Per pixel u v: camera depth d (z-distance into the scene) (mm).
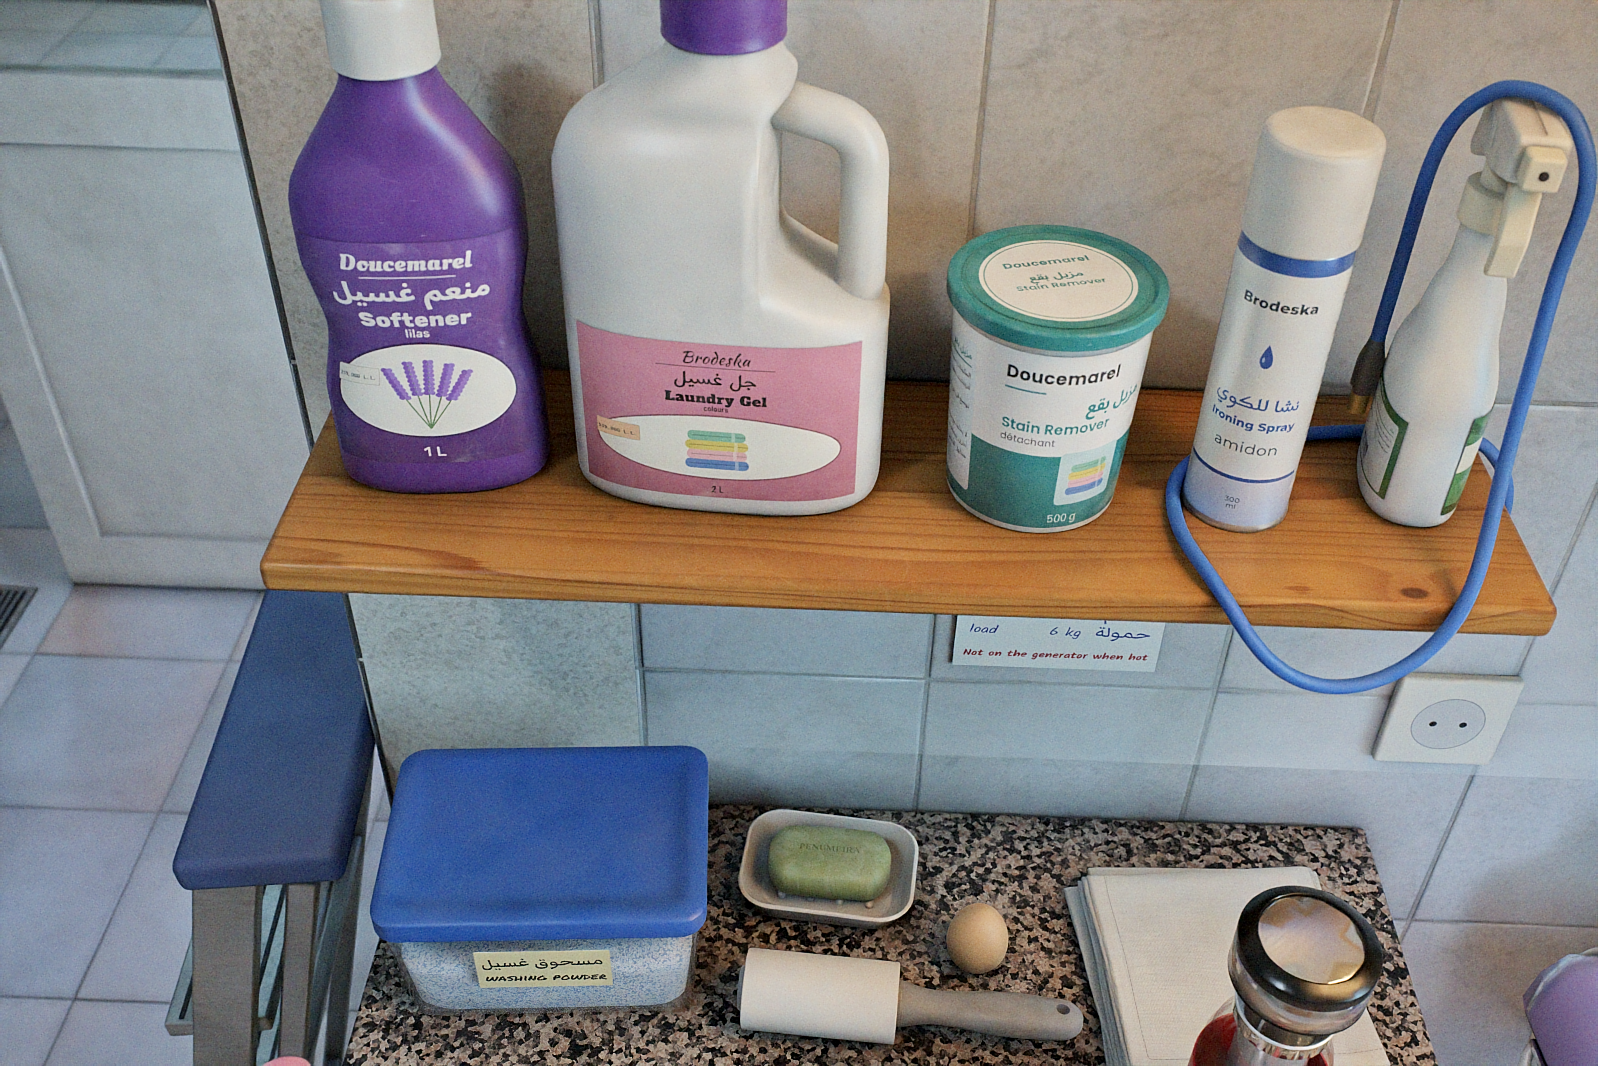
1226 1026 900
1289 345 751
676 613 1064
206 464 2506
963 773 1157
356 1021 1032
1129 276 778
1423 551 816
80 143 2141
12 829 2262
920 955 1079
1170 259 878
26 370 2386
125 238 2247
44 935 2122
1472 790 1150
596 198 720
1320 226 710
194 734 2413
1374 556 812
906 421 898
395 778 1182
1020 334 738
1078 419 771
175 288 2298
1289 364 758
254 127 846
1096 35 798
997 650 1071
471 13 802
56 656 2538
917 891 1121
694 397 779
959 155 843
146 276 2286
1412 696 1077
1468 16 786
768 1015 1001
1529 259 871
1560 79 805
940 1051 1022
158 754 2379
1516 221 708
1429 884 1220
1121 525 828
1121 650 1067
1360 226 720
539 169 856
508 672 1105
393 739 1154
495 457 824
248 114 841
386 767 1174
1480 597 789
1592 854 1191
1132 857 1149
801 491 813
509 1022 1033
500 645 1089
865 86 820
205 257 2262
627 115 706
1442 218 857
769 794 1179
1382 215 857
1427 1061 1023
